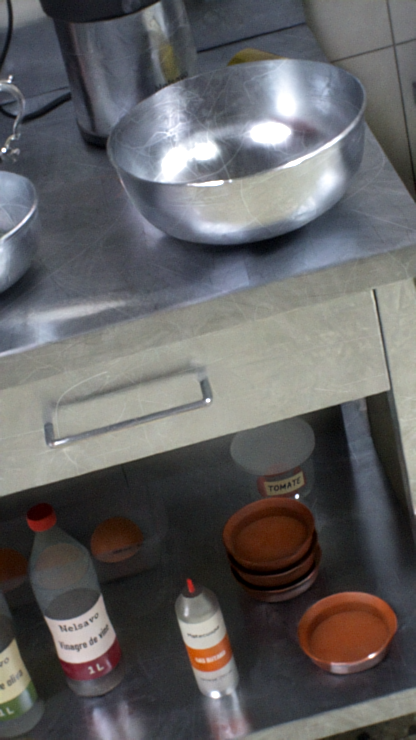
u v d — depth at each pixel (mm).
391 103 1994
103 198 1614
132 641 1951
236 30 1881
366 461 2149
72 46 1659
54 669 1939
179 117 1570
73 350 1407
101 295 1446
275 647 1887
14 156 1626
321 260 1412
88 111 1701
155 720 1830
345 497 2095
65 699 1891
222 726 1799
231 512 2121
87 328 1402
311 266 1407
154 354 1457
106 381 1464
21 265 1449
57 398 1466
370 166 1543
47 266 1516
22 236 1438
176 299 1410
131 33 1632
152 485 2210
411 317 1495
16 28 1838
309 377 1499
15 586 2081
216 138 1588
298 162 1356
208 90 1572
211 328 1418
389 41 1947
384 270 1415
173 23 1658
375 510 2059
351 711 1787
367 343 1489
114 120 1687
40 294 1473
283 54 1826
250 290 1403
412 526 1675
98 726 1842
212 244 1481
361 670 1819
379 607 1876
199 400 1453
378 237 1424
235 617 1946
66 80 1881
